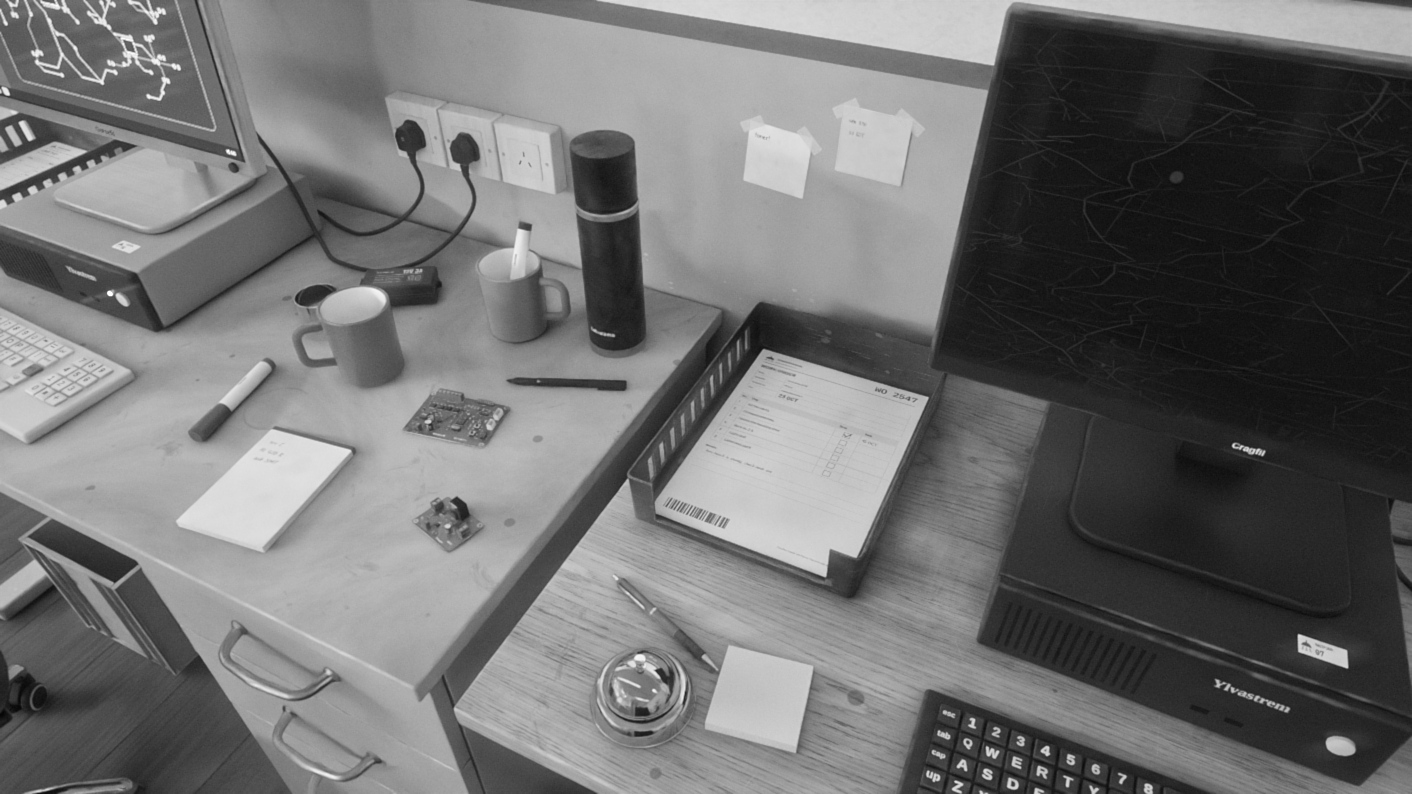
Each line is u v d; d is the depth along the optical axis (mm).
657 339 1127
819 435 988
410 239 1309
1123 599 716
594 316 1067
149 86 1053
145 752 1484
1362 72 542
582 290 1210
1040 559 747
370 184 1362
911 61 889
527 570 906
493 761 963
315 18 1207
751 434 988
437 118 1182
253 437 990
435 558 862
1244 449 704
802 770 703
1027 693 754
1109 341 705
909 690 756
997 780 679
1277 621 701
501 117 1150
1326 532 754
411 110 1191
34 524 1859
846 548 867
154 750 1486
